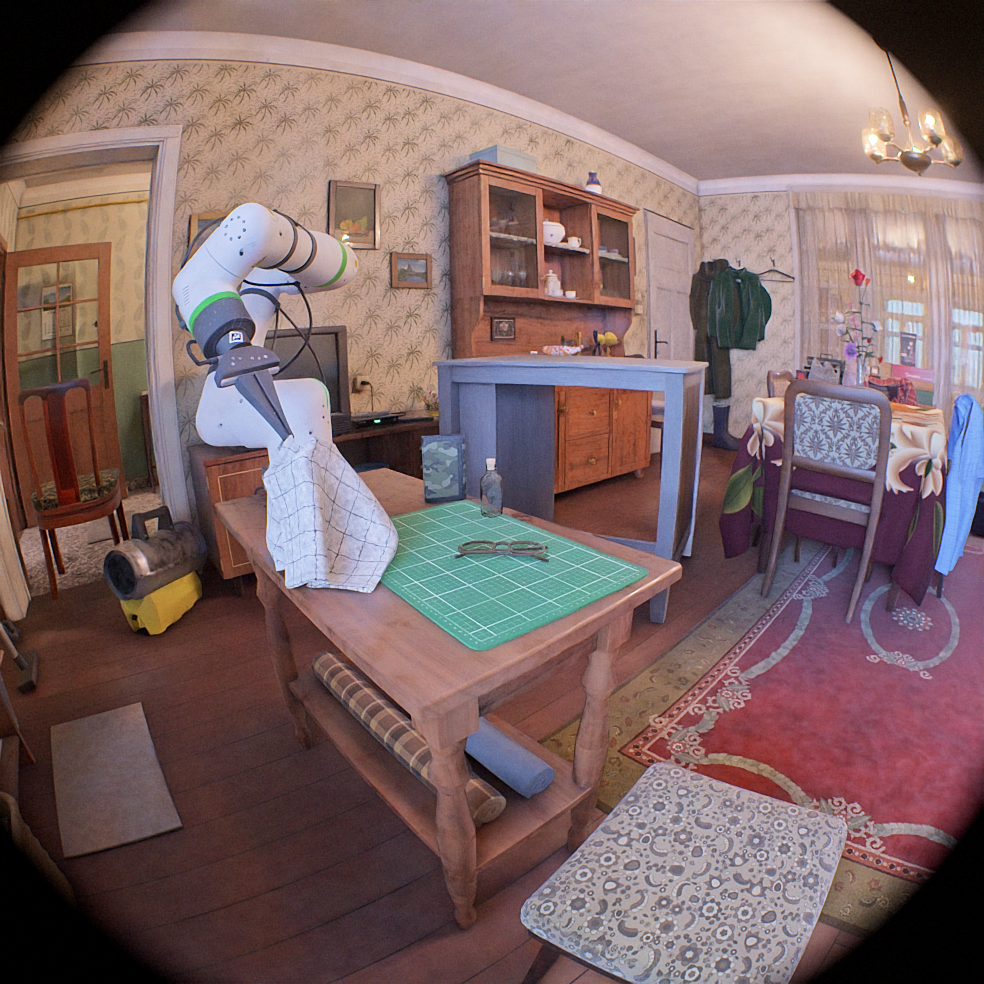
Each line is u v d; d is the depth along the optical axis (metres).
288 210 2.204
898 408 2.200
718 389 4.784
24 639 1.502
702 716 1.309
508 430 2.147
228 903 0.708
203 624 1.830
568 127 3.250
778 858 0.468
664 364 1.781
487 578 0.707
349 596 0.663
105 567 1.611
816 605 1.829
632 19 1.757
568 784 0.849
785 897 0.405
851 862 0.693
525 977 0.557
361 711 0.995
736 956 0.344
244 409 0.966
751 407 4.716
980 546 2.122
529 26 1.926
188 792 0.999
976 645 1.290
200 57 1.615
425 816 0.779
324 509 0.704
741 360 4.691
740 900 0.421
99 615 1.798
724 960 0.343
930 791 0.784
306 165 2.190
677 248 4.396
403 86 2.381
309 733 1.224
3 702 0.854
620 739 1.260
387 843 0.941
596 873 0.509
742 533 2.061
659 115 2.977
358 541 0.749
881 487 1.540
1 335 2.412
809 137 2.749
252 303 1.095
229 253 0.724
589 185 3.265
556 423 3.063
